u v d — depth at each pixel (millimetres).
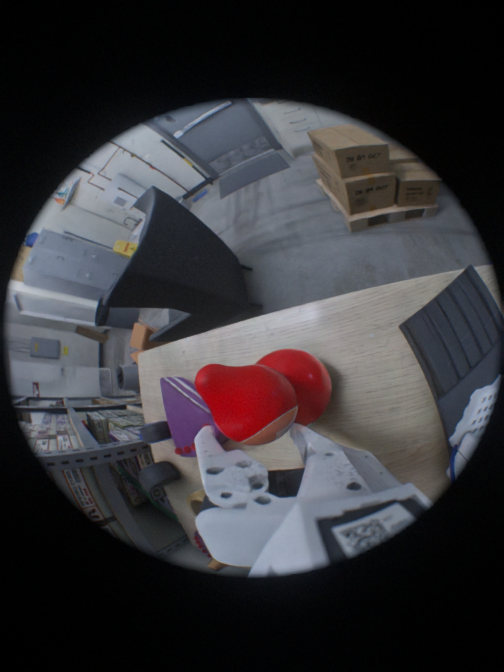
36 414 1082
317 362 153
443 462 90
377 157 396
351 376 178
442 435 104
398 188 546
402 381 147
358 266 953
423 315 118
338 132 412
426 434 117
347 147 397
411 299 149
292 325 219
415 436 124
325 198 1084
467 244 490
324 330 199
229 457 56
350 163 491
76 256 1287
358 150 393
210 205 1775
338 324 192
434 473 92
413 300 148
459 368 87
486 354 66
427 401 126
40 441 198
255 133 1148
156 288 550
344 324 188
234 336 257
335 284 1021
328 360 193
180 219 670
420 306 143
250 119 911
